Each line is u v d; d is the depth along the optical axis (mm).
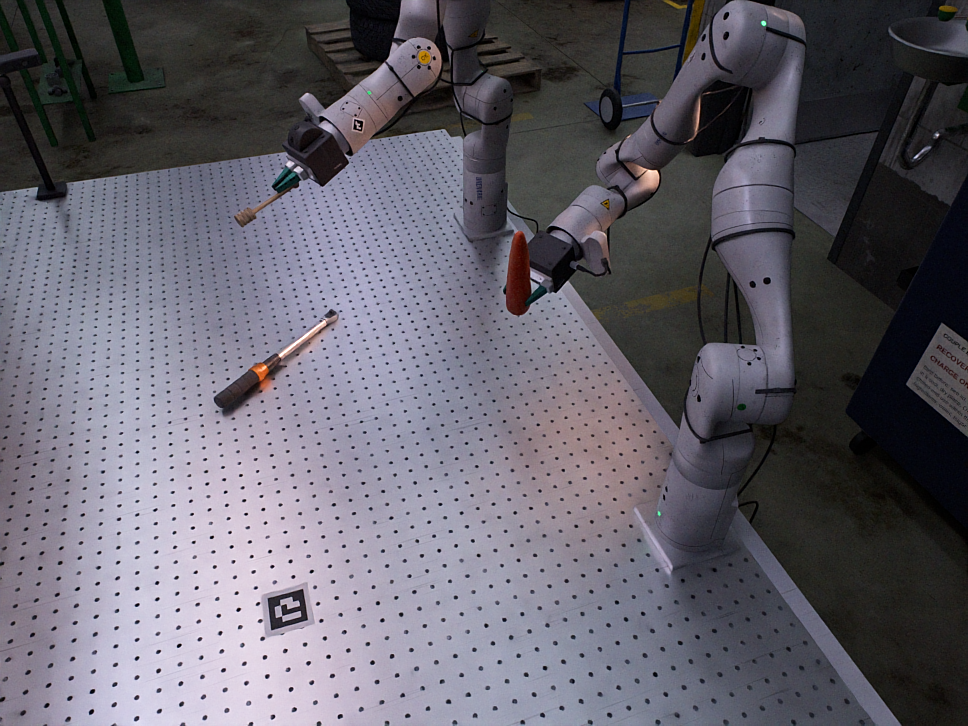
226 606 953
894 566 1820
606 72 4253
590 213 1117
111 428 1186
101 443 1162
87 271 1517
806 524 1912
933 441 1768
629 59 4408
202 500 1080
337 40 4337
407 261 1544
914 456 1833
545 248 1102
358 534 1036
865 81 3424
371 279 1495
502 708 857
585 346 1341
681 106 967
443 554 1012
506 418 1205
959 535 1889
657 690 874
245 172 1834
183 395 1243
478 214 1581
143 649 910
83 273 1508
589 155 3473
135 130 3657
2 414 1209
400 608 951
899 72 3454
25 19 3620
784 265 821
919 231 2418
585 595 966
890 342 1820
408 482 1105
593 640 920
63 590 970
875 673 1620
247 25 4847
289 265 1532
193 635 924
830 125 3531
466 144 1495
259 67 4294
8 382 1266
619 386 1262
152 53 4454
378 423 1196
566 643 917
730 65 865
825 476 2031
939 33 2032
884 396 1878
